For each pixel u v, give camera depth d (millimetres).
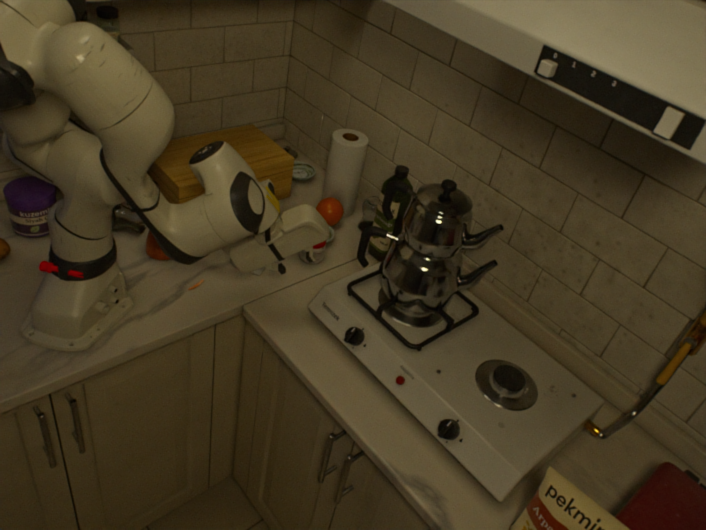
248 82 1770
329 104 1743
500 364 1216
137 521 1632
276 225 1155
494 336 1282
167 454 1545
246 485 1773
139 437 1425
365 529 1300
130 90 766
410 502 1050
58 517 1392
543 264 1345
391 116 1567
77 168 997
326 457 1235
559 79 688
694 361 1147
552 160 1248
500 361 1223
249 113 1838
